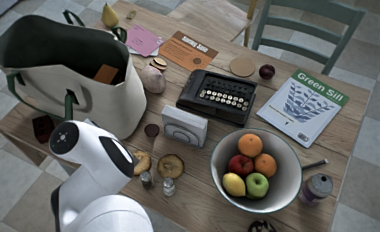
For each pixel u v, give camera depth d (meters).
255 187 0.943
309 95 1.200
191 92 1.135
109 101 0.897
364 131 1.978
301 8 1.355
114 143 0.681
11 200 1.779
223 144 1.028
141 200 1.008
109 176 0.649
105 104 0.904
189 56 1.307
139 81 1.060
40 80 0.936
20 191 1.803
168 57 1.305
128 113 0.981
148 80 1.164
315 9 1.333
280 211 0.990
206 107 1.112
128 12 1.439
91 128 0.693
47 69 0.892
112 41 0.988
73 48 1.132
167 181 0.947
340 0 2.557
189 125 1.006
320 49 2.313
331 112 1.162
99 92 0.879
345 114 1.163
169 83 1.240
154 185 1.032
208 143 1.107
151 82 1.162
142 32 1.372
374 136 1.961
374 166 1.866
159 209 0.993
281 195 0.974
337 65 2.237
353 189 1.798
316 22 2.446
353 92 1.211
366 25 2.419
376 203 1.761
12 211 1.750
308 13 2.496
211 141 1.111
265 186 0.949
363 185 1.810
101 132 0.751
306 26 1.392
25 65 1.082
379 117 2.027
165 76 1.258
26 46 1.064
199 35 1.368
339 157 1.080
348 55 2.280
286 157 1.017
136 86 1.007
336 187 1.028
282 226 0.968
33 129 1.140
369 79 2.174
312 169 1.058
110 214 0.432
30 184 1.822
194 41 1.349
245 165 0.989
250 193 0.953
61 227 0.559
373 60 2.254
